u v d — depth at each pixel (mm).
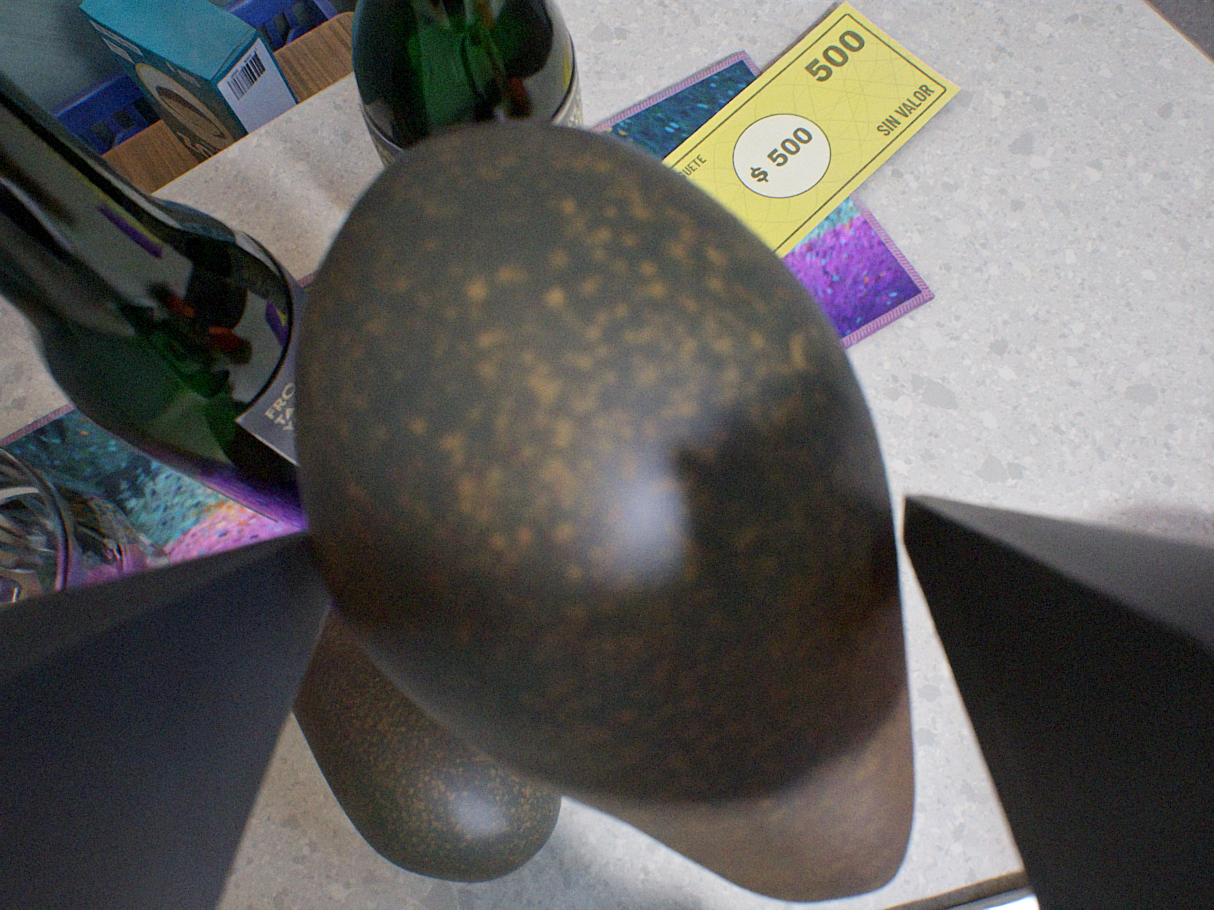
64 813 54
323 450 75
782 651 74
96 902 56
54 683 54
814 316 78
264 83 562
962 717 297
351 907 284
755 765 80
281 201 356
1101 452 321
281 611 86
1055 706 61
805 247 343
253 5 1061
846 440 76
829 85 363
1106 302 338
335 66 734
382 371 69
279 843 289
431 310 67
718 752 77
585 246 67
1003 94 364
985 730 75
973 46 371
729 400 67
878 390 329
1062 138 358
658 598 66
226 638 75
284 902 284
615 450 64
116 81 1026
